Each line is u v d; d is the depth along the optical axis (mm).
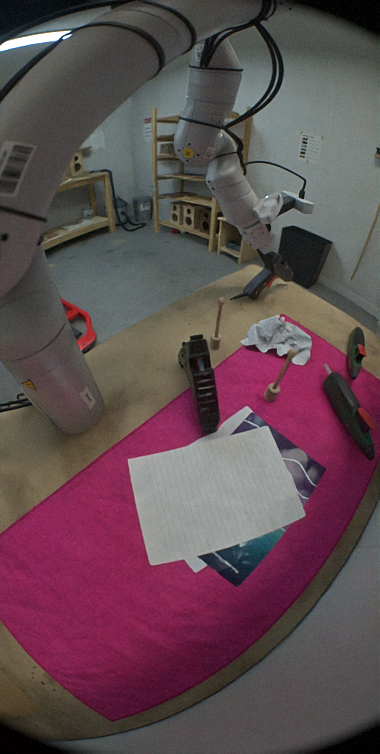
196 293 558
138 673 131
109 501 280
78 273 2102
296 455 324
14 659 97
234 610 197
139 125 2060
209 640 170
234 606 201
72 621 171
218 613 195
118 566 229
